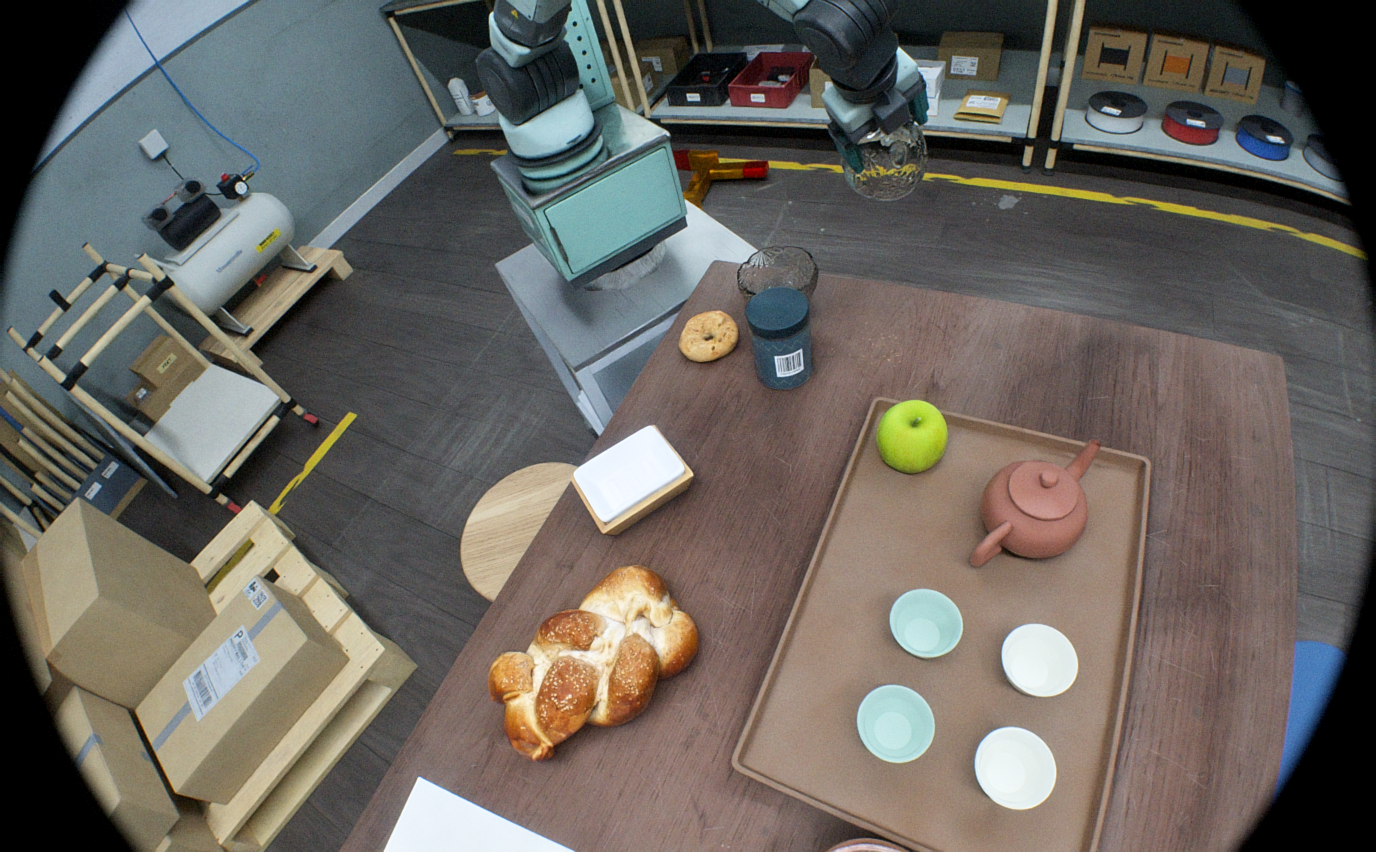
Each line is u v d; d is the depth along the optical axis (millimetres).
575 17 949
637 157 962
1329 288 1525
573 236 986
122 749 1047
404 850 547
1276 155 1662
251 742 1194
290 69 2507
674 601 639
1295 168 1637
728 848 501
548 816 546
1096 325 748
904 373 769
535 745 547
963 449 682
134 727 1159
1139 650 518
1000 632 556
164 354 2183
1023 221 1959
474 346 2171
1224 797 425
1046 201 1996
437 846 545
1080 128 1956
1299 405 1348
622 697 548
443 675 1437
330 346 2385
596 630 583
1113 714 481
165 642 1243
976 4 2334
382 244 2798
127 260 2140
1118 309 1658
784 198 2309
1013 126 2034
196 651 1268
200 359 2196
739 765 522
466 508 1733
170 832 1019
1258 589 517
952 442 690
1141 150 1845
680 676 602
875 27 506
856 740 529
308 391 2239
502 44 780
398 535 1726
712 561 670
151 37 1944
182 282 2122
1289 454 585
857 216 2150
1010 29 2350
